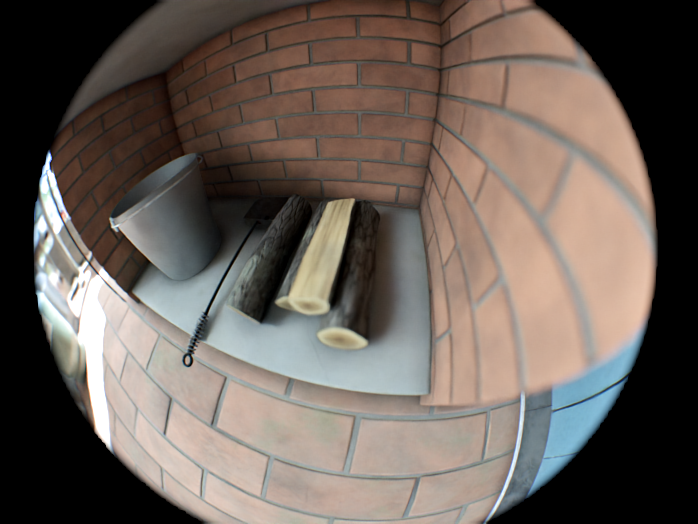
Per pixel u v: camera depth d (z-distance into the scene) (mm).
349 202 435
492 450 146
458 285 248
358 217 428
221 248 488
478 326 172
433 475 145
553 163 74
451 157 299
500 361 115
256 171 578
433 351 290
